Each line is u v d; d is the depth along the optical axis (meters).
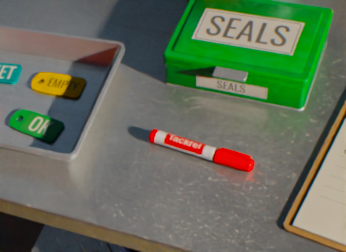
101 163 0.875
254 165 0.829
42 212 0.855
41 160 0.896
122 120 0.908
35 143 0.909
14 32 1.001
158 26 0.995
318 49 0.842
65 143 0.900
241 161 0.816
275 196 0.799
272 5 0.897
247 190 0.811
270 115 0.866
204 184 0.827
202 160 0.847
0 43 1.020
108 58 0.958
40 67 0.988
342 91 0.866
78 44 0.967
